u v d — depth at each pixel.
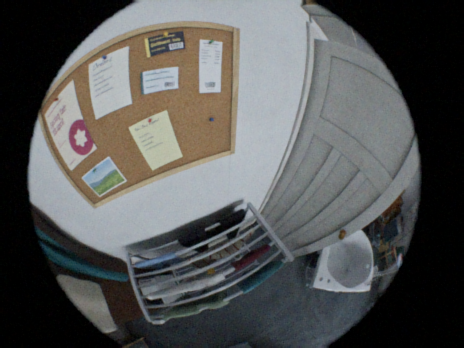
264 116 0.387
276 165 0.713
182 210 0.523
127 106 0.155
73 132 0.078
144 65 0.113
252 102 0.322
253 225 1.513
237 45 0.152
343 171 0.388
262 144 0.495
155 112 0.204
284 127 0.491
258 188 0.801
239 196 0.726
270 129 0.453
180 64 0.152
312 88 0.350
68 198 0.122
